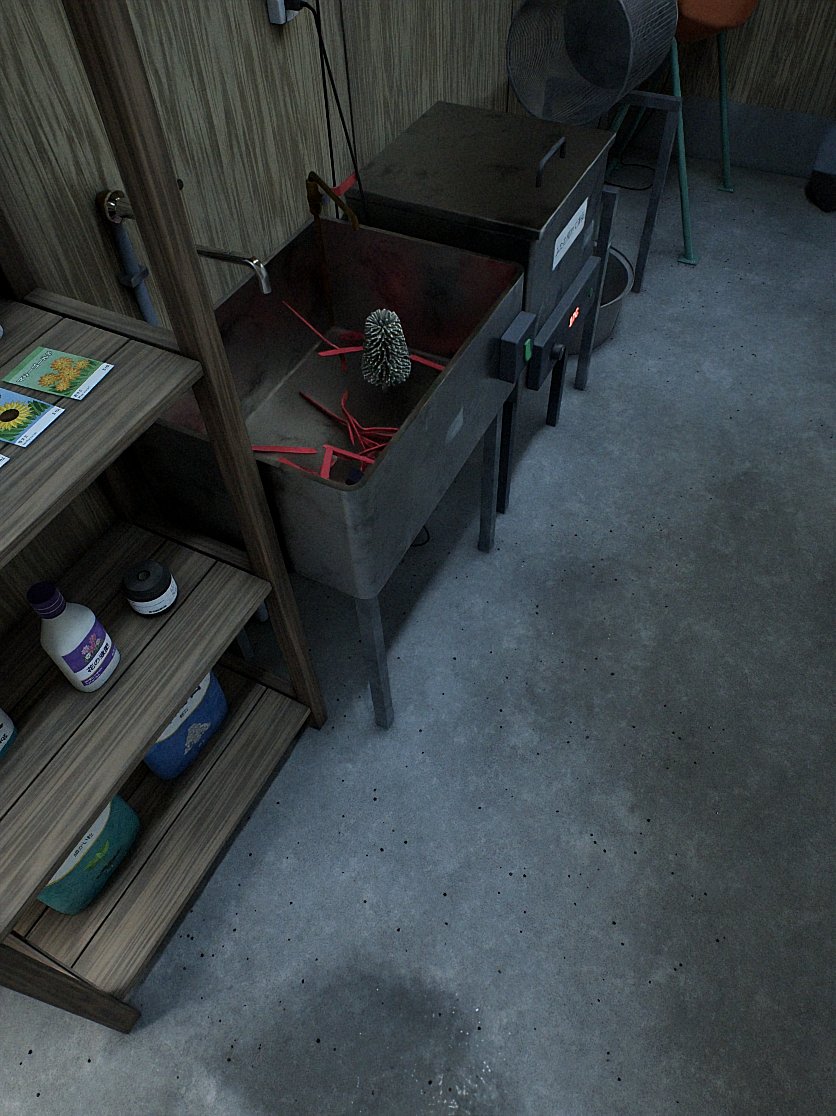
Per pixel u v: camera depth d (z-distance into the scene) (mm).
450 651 1924
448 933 1527
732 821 1643
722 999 1442
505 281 1507
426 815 1673
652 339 2663
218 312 1426
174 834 1546
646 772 1715
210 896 1585
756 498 2200
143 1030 1443
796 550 2081
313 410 1637
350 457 1523
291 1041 1423
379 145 1843
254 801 1705
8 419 907
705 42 3113
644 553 2092
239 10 1303
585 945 1506
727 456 2306
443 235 1605
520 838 1636
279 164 1534
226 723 1692
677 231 3082
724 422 2397
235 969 1501
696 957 1486
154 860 1516
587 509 2197
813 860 1589
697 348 2625
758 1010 1429
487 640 1940
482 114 1821
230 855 1635
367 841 1643
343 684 1877
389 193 1605
